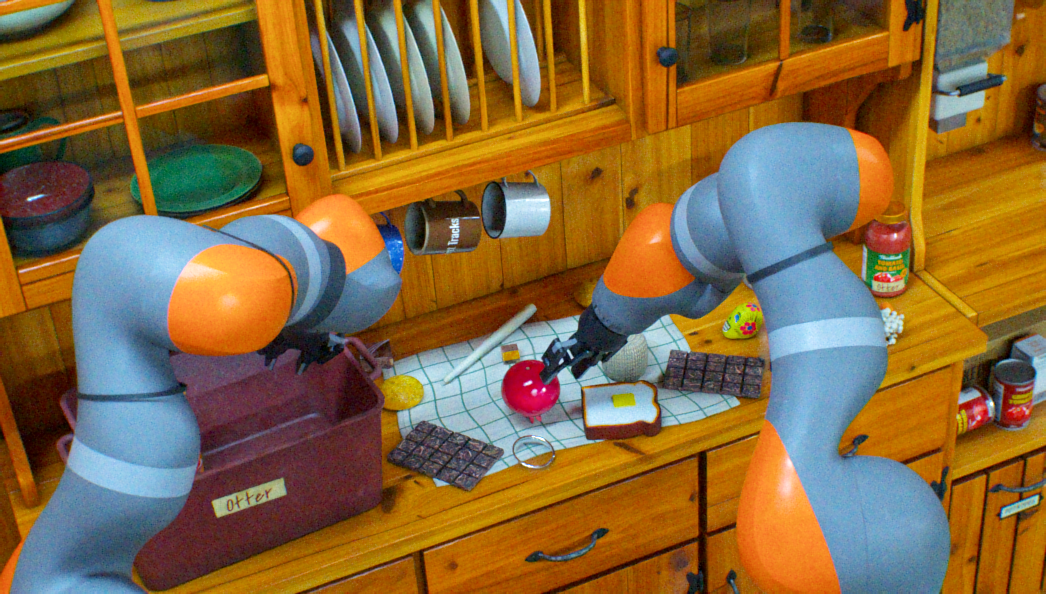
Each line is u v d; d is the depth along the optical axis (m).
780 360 1.956
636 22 2.424
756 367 2.715
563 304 2.912
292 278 1.849
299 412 2.682
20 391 2.660
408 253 2.836
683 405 2.658
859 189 1.977
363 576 2.472
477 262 2.906
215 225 2.282
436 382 2.750
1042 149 3.230
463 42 2.674
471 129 2.529
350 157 2.483
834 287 1.933
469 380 2.748
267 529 2.419
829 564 1.870
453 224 2.505
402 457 2.582
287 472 2.377
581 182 2.912
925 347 2.744
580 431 2.622
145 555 2.337
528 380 2.575
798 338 1.936
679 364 2.727
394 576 2.498
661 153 2.952
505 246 2.913
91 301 1.777
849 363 1.917
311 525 2.458
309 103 2.271
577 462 2.563
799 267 1.935
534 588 2.636
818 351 1.922
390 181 2.417
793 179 1.946
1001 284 2.876
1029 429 3.121
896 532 1.867
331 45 2.325
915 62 2.734
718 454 2.656
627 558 2.690
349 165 2.439
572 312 2.890
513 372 2.593
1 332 2.594
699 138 2.971
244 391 2.617
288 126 2.252
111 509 1.783
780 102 3.006
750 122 3.001
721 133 2.986
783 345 1.952
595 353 2.533
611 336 2.449
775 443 1.919
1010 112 3.257
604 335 2.450
